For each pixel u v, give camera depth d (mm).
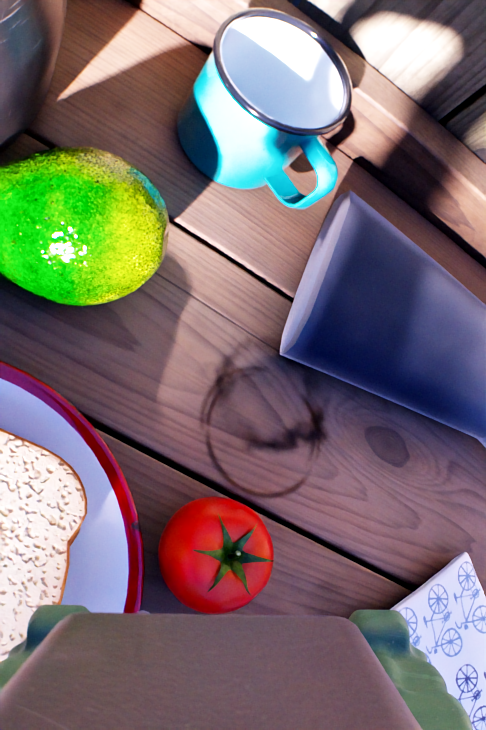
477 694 435
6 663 140
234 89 304
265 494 380
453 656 428
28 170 258
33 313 317
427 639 413
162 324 355
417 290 411
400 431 438
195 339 365
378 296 394
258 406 383
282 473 388
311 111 374
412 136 405
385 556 423
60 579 262
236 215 385
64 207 258
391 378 403
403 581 432
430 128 413
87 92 337
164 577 319
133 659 53
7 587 250
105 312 338
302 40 341
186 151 364
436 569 445
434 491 450
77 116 334
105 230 268
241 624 64
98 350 335
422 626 410
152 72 360
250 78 374
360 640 62
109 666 51
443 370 418
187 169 369
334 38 376
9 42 239
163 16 362
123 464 338
